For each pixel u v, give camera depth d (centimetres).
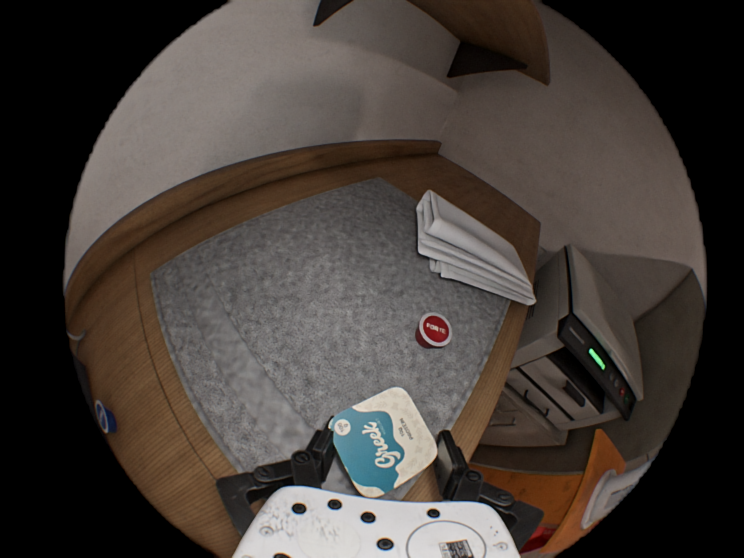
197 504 5.9
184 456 8.6
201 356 14.3
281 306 20.0
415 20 22.9
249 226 25.3
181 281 17.6
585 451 33.8
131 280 14.9
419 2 16.2
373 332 21.1
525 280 28.6
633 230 38.2
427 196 29.5
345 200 34.5
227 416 12.4
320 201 32.6
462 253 25.5
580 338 31.4
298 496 5.0
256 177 30.3
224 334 16.4
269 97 22.9
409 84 40.7
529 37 14.4
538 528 46.9
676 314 22.4
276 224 26.8
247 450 11.3
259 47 14.2
